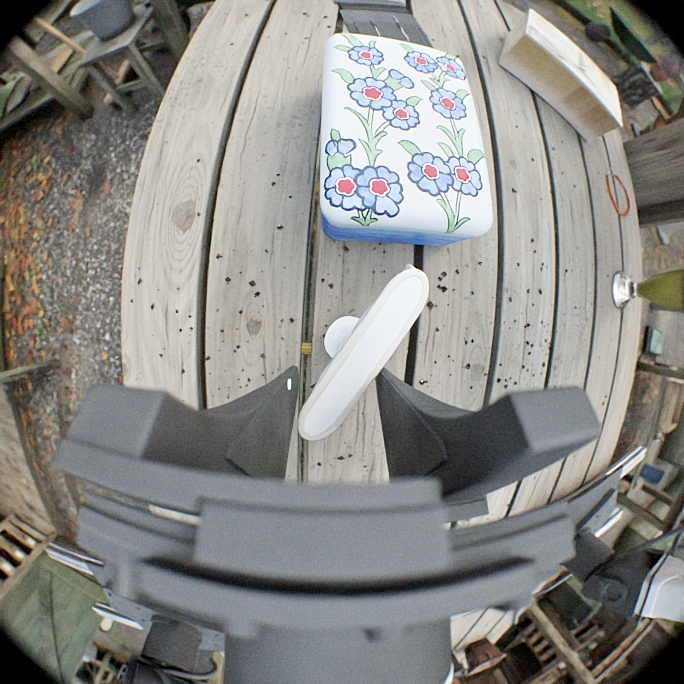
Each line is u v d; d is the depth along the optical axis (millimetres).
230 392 178
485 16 154
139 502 972
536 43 114
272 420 95
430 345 192
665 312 1327
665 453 1538
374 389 190
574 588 1315
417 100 112
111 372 893
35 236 735
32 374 818
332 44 102
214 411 70
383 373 131
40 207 719
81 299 840
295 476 192
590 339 222
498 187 189
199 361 179
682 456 1281
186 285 166
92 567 153
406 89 110
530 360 206
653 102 1085
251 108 153
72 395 869
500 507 226
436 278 186
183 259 163
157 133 145
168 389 172
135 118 756
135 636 1115
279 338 178
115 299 863
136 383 168
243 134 156
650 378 1365
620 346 227
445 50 160
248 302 173
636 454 250
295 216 169
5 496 812
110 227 821
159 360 169
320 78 155
